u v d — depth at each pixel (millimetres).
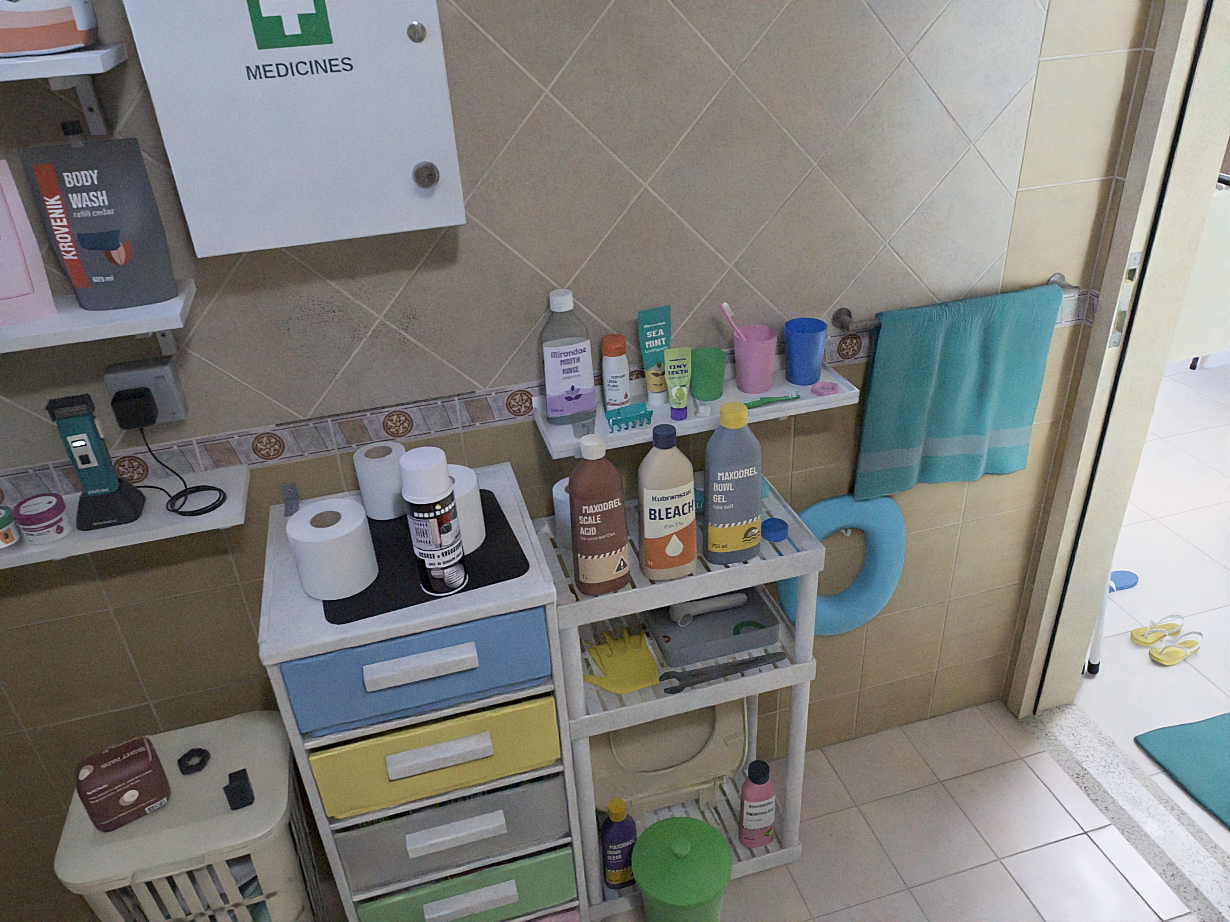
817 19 1333
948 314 1573
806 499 1762
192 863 1298
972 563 1977
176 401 1299
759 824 1824
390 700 1252
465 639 1238
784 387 1542
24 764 1565
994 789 2007
